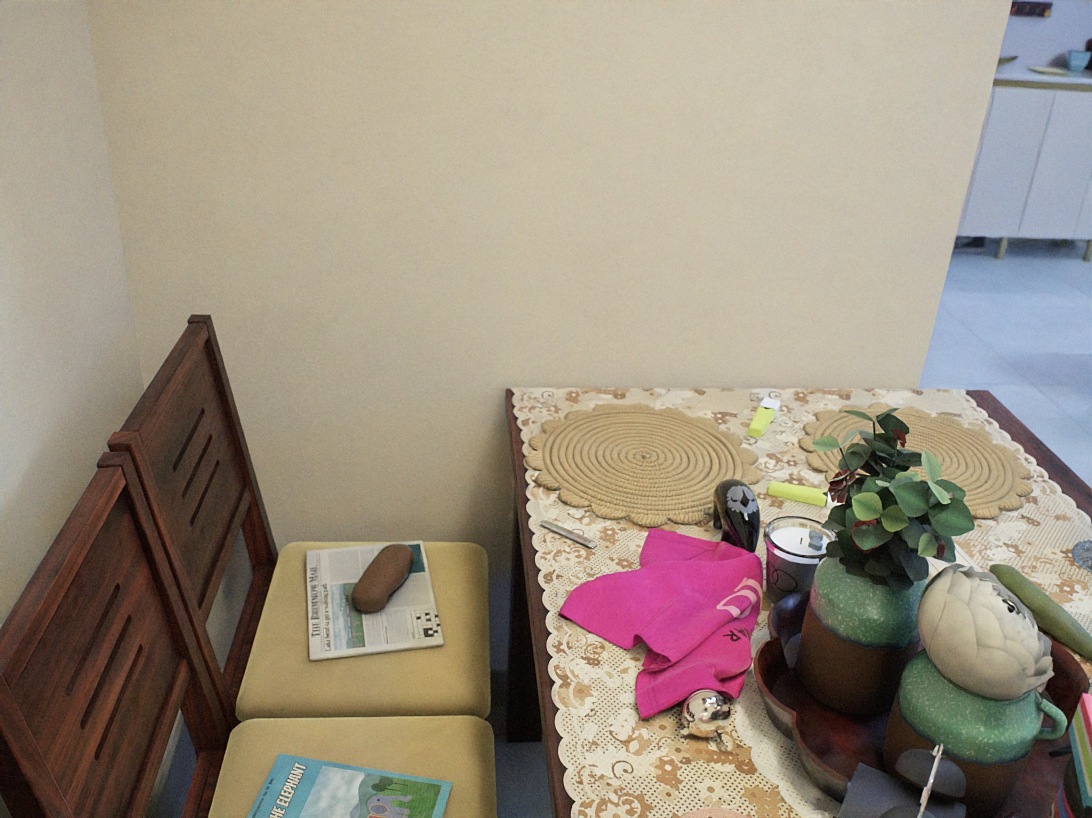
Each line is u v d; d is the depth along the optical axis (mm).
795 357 1730
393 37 1419
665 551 1278
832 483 978
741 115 1518
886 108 1532
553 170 1533
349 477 1765
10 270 1131
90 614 1031
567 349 1683
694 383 1736
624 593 1154
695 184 1564
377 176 1513
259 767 1268
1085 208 4706
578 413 1593
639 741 990
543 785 1870
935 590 861
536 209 1561
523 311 1642
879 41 1482
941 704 869
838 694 1013
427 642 1481
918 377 1772
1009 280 4615
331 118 1465
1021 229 4730
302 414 1696
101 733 1023
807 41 1473
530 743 1962
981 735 850
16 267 1147
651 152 1533
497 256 1592
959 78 1519
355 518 1808
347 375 1669
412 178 1520
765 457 1511
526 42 1439
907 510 864
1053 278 4676
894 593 956
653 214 1582
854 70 1500
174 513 1320
